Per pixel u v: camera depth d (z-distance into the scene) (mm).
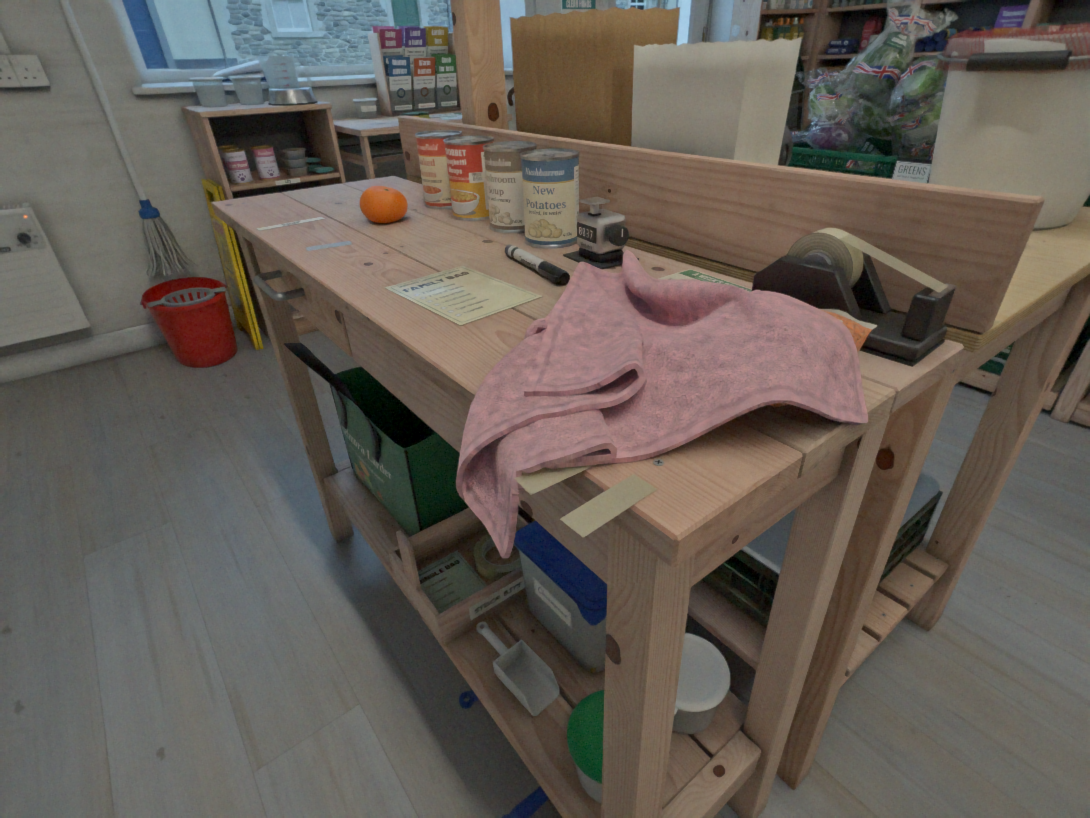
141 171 2208
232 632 1223
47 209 2094
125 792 970
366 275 689
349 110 2557
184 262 2334
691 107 685
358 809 933
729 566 993
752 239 644
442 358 498
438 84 2616
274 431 1867
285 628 1226
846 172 2114
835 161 2053
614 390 400
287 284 941
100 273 2253
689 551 323
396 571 1041
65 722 1075
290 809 937
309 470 1686
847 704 1053
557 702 860
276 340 1147
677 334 420
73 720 1078
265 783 971
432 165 932
